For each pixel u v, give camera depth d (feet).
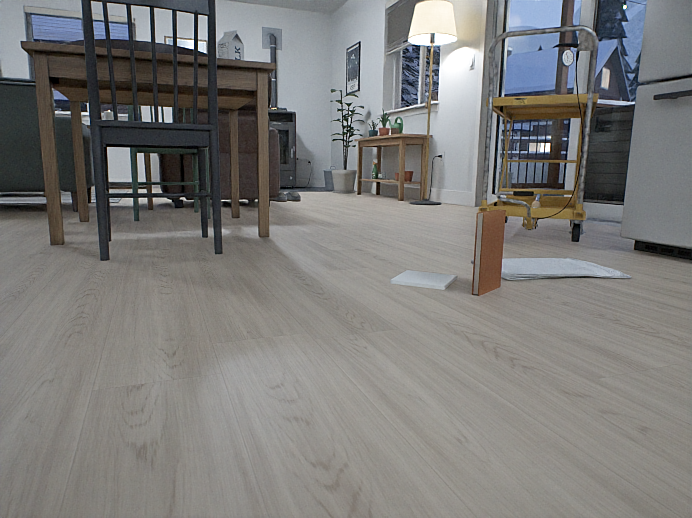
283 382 2.399
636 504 1.559
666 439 1.938
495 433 1.965
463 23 13.476
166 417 2.053
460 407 2.174
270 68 6.745
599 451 1.849
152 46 5.179
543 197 9.104
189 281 4.436
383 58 18.144
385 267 5.173
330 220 9.565
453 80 14.051
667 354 2.835
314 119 23.419
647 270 5.208
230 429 1.967
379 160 18.368
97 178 5.214
